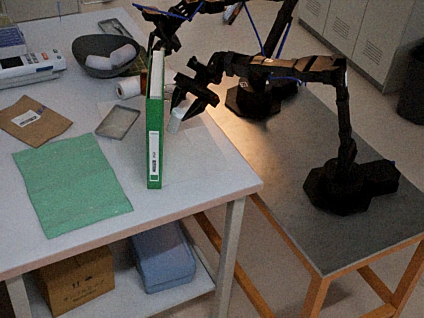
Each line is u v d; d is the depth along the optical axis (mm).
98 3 3872
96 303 1895
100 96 1818
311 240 1571
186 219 2481
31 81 1828
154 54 1468
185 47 3540
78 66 1934
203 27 3738
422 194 1738
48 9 3456
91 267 1789
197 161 1619
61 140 1640
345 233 1599
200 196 1518
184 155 1635
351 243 1573
